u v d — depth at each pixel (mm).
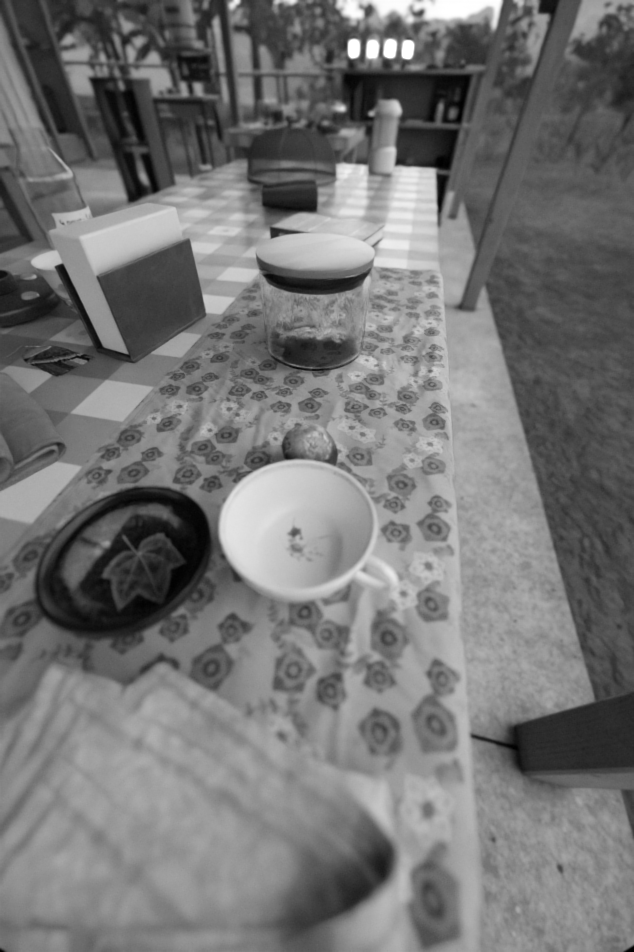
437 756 171
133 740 158
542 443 1422
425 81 3105
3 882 133
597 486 1312
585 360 1912
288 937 124
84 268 343
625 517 1219
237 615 218
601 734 548
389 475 296
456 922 139
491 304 2313
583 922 612
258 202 953
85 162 5783
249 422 340
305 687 192
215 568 238
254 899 132
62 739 159
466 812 161
